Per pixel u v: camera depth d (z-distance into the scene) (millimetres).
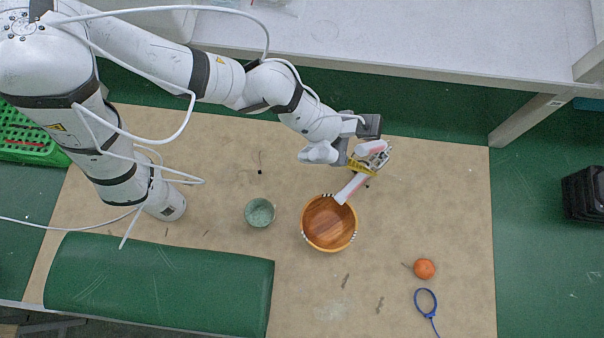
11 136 1087
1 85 338
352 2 821
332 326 928
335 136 699
